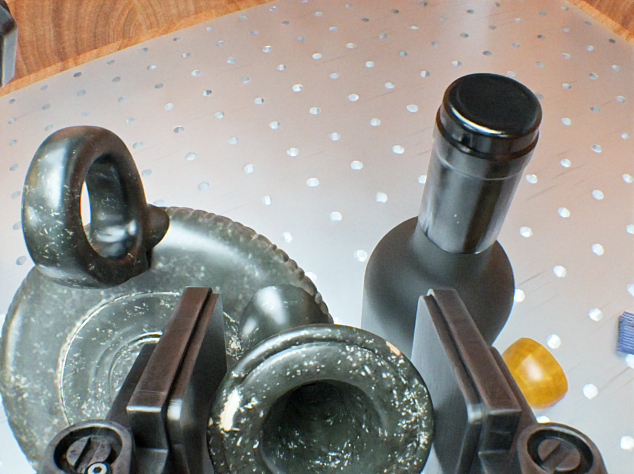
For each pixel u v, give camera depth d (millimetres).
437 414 83
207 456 85
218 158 532
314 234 463
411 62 613
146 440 66
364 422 89
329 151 526
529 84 576
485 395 67
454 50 625
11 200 520
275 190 498
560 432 63
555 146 511
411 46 635
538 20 666
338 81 598
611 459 321
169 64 648
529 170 493
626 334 367
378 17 684
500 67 599
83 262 90
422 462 84
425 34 651
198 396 79
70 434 62
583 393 354
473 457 69
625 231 439
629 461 318
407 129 539
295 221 473
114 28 655
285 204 487
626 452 322
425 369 93
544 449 60
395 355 82
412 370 83
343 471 86
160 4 659
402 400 83
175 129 568
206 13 702
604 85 571
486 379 71
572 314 394
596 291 405
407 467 84
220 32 687
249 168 527
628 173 482
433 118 547
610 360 367
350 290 425
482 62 607
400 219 466
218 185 508
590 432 335
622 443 337
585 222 449
